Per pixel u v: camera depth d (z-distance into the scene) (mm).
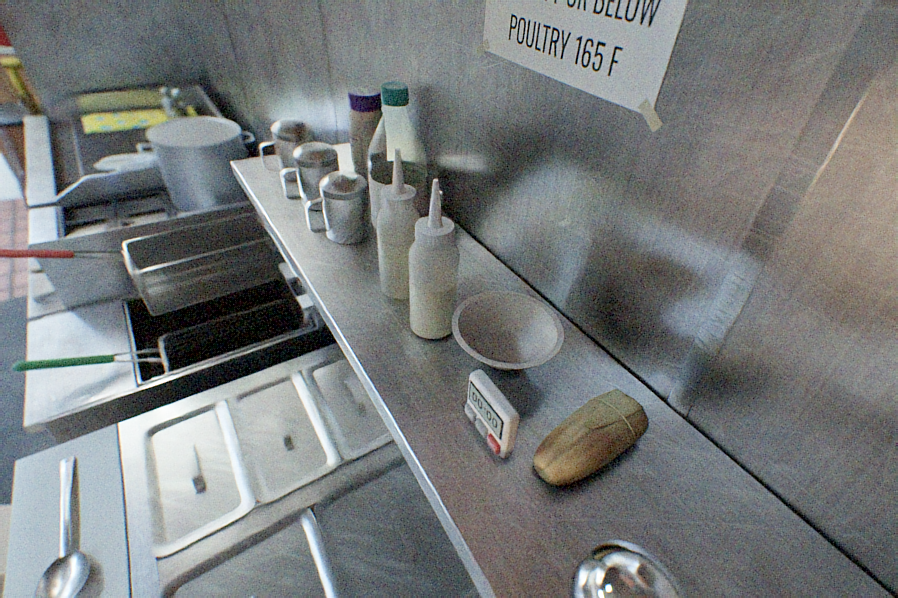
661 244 508
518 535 441
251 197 916
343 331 630
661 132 473
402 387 562
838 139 362
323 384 1300
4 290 2875
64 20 2383
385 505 1056
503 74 642
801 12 362
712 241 461
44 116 2468
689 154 455
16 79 2445
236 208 1525
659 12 444
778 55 379
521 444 511
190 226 1446
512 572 419
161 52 2602
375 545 995
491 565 422
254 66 1799
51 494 1068
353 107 873
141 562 971
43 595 922
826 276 394
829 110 361
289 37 1358
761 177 411
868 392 397
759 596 420
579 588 387
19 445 2129
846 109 354
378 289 701
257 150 2256
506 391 564
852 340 394
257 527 1018
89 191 1913
